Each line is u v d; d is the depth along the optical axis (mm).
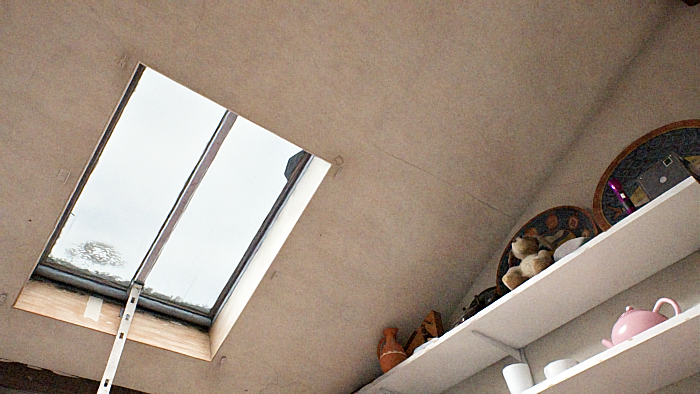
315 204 1586
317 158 1663
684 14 1643
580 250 1287
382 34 1444
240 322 1669
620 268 1334
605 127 1709
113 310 1646
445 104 1587
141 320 1679
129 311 1619
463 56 1544
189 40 1303
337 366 1863
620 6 1640
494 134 1683
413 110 1563
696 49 1554
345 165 1565
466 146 1669
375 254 1725
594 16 1625
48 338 1495
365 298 1783
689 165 1195
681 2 1672
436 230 1762
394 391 1766
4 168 1290
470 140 1664
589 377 1177
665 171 1217
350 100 1491
